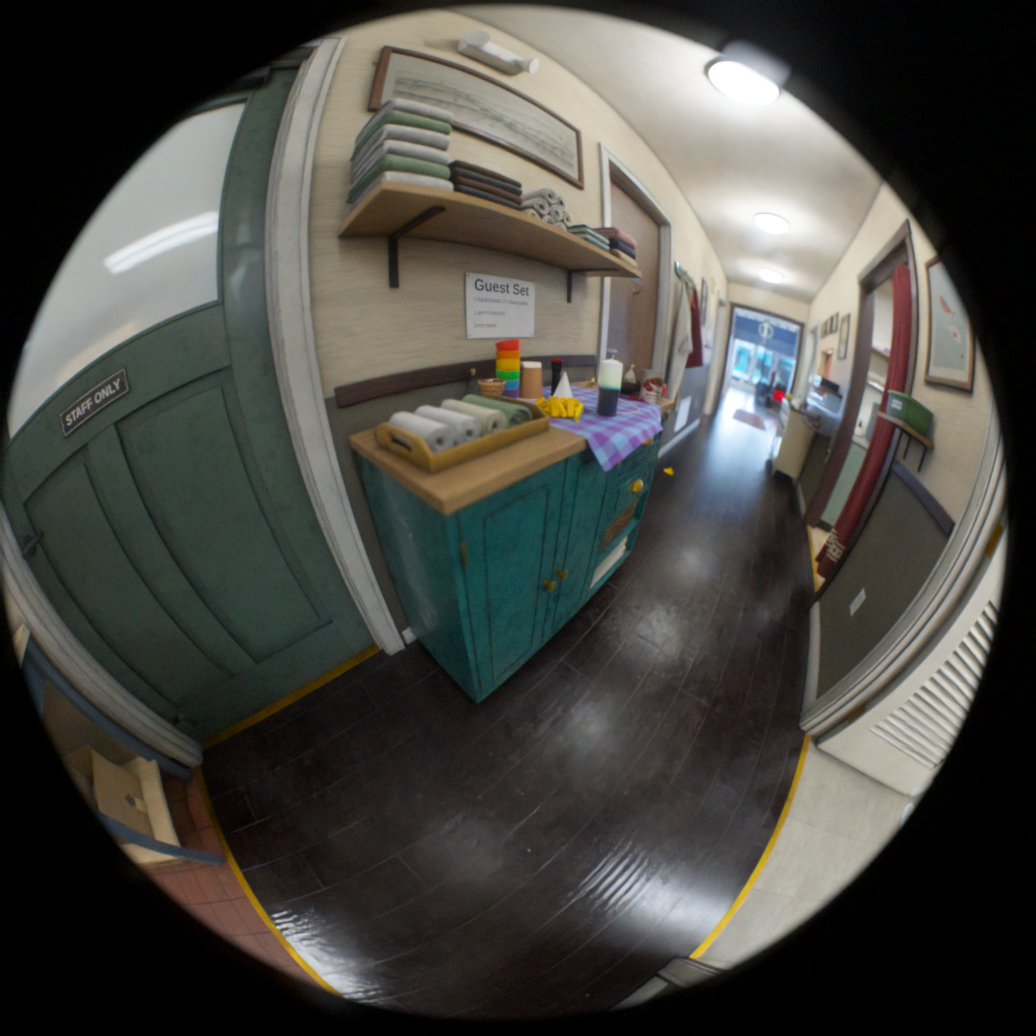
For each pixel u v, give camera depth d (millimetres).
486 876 415
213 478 495
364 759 707
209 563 538
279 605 741
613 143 644
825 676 625
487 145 437
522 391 861
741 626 1086
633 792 612
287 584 745
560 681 987
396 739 786
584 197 760
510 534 581
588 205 795
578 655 1076
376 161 247
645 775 653
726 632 1076
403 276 562
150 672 389
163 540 419
